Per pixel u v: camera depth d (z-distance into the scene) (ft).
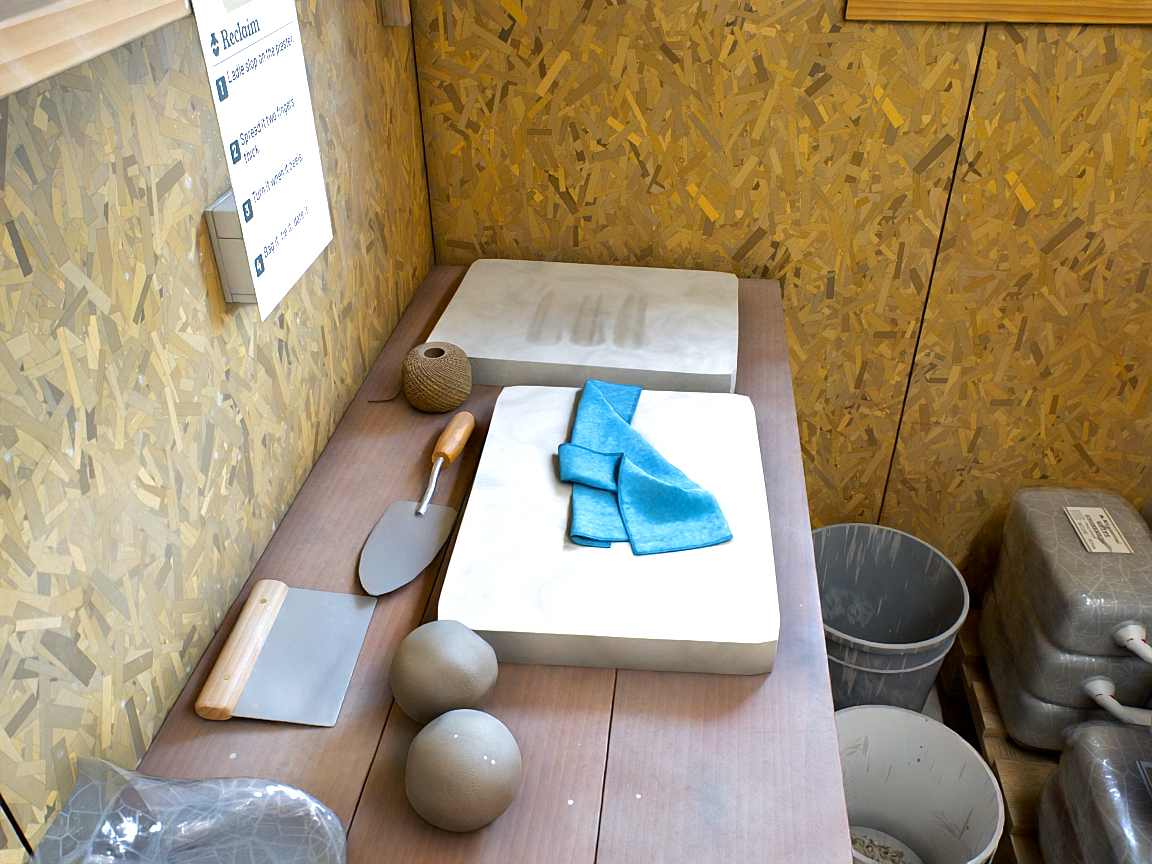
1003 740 5.170
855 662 4.931
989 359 5.012
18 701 1.995
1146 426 5.120
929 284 4.841
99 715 2.287
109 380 2.246
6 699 1.958
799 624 2.856
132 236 2.303
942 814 4.801
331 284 3.618
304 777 2.432
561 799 2.372
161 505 2.508
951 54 4.211
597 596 2.776
